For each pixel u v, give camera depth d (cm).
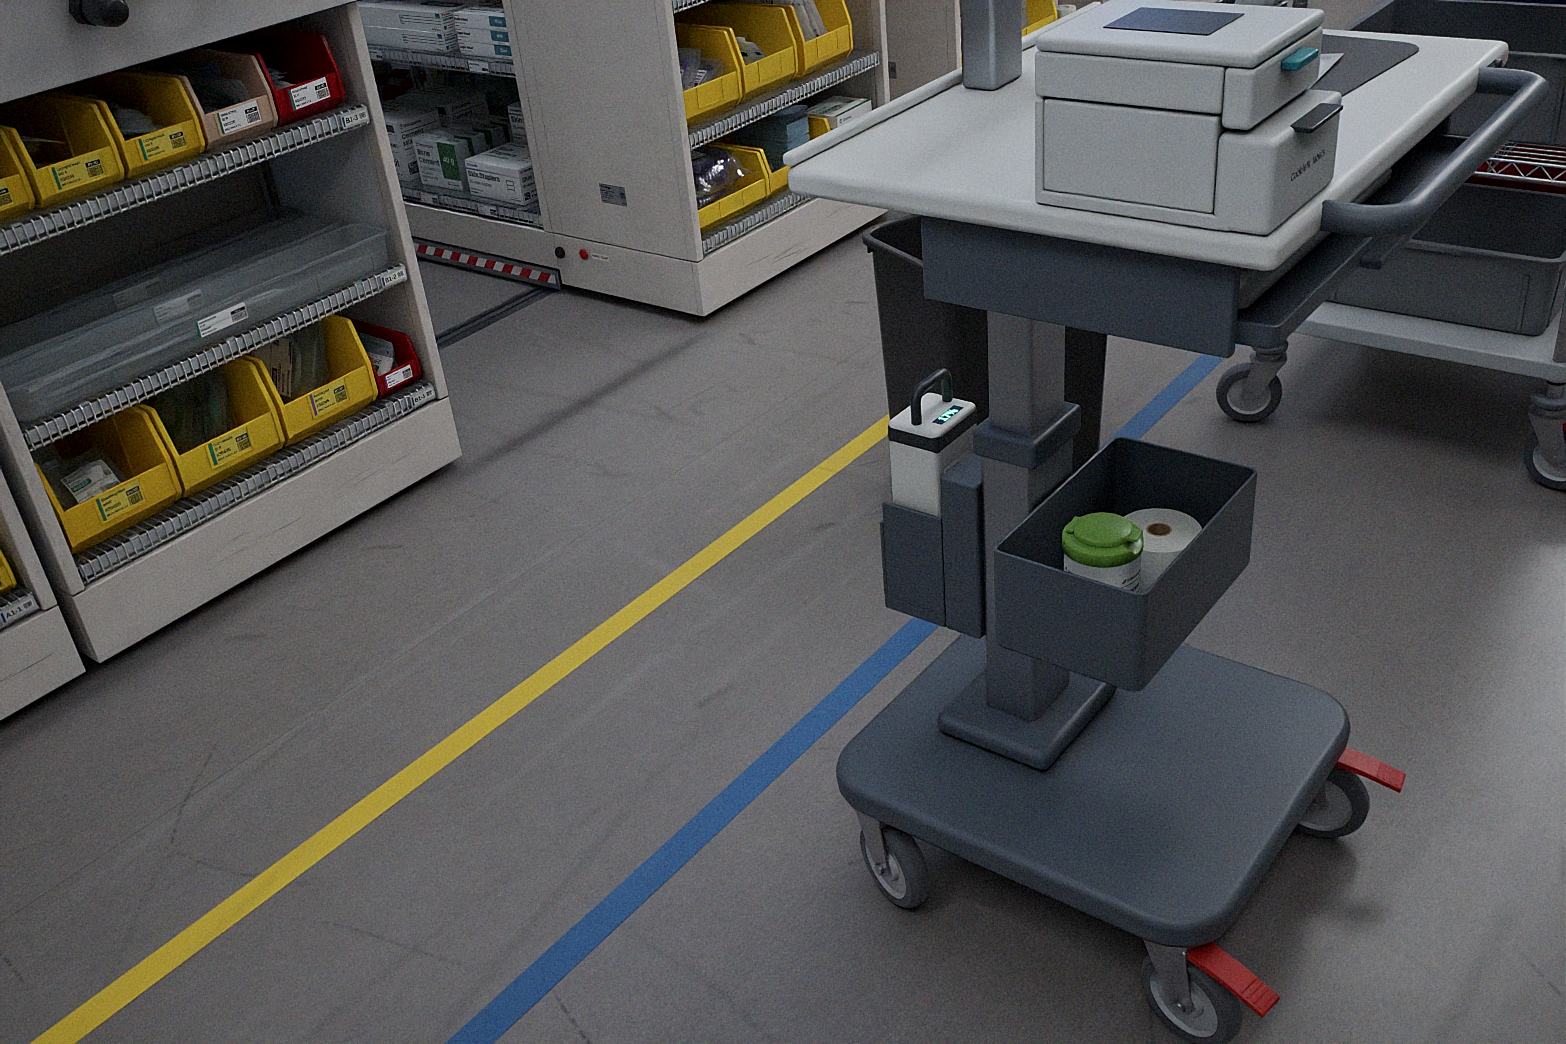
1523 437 276.2
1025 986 177.6
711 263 351.9
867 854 192.2
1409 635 228.6
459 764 223.5
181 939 197.5
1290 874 188.9
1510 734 207.3
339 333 281.9
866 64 381.8
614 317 367.0
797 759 217.1
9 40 210.7
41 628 241.1
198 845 213.4
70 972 194.3
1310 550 251.0
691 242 345.6
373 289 294.2
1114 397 305.4
